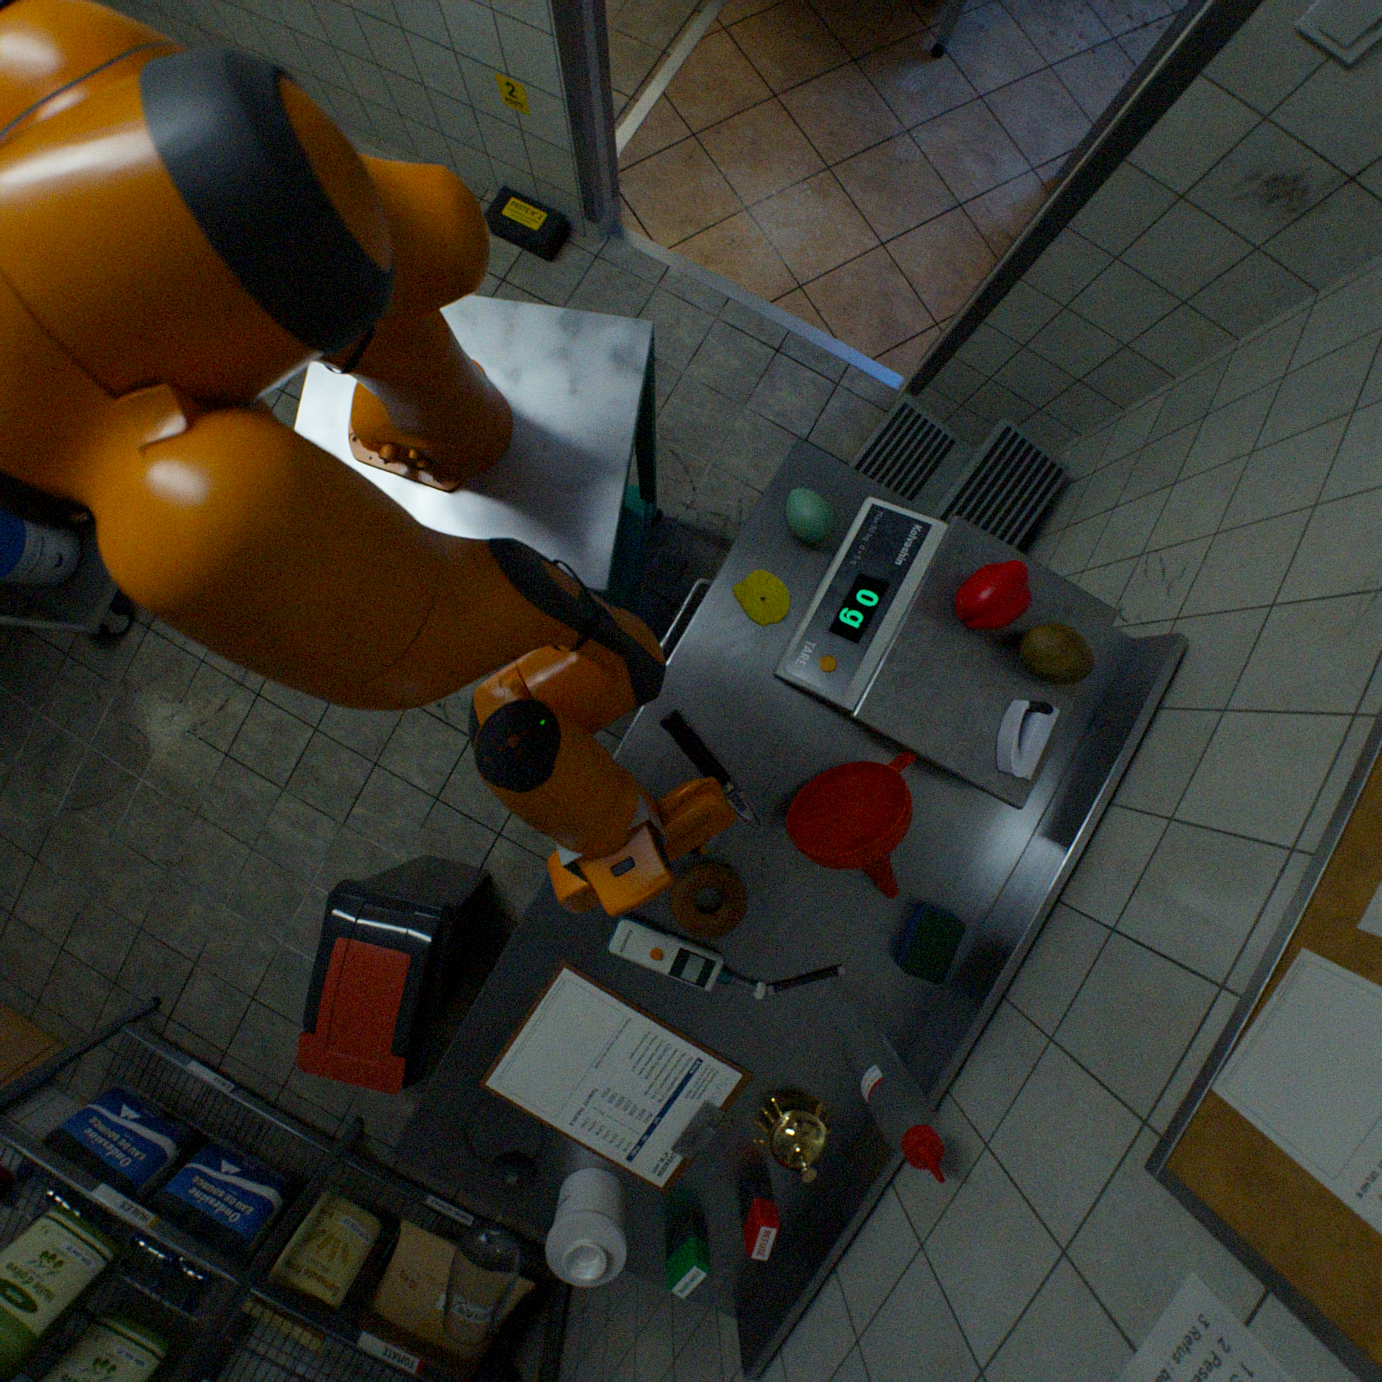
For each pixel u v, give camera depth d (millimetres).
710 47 1730
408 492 792
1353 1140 367
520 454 796
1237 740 641
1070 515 1297
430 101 1452
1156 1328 414
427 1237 1467
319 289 198
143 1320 1270
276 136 169
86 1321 1204
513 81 1273
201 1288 1114
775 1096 830
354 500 244
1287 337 870
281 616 229
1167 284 979
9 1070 1501
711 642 832
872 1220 756
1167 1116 504
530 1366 1473
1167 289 987
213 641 230
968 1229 622
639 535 1491
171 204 166
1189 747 701
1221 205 817
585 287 1713
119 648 1668
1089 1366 440
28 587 1514
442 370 595
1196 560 847
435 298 467
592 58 1193
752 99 1732
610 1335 1197
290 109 175
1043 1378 464
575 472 798
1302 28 583
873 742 837
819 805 822
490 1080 815
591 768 452
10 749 1655
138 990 1660
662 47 1726
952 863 839
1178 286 970
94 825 1664
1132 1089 548
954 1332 563
